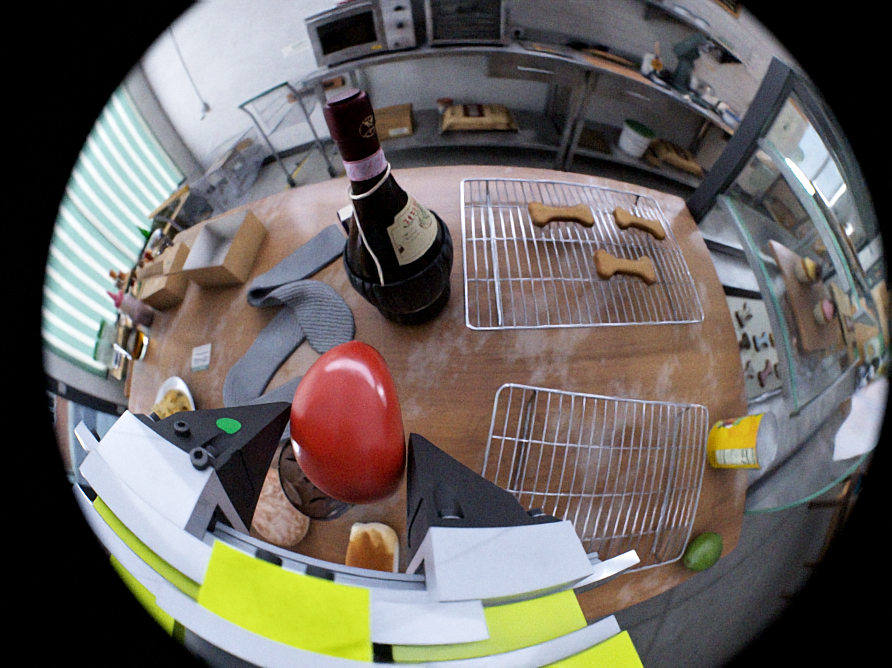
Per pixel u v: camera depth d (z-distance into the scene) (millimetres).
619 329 327
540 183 421
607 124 1724
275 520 209
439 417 294
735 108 927
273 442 83
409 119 1407
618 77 865
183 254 348
